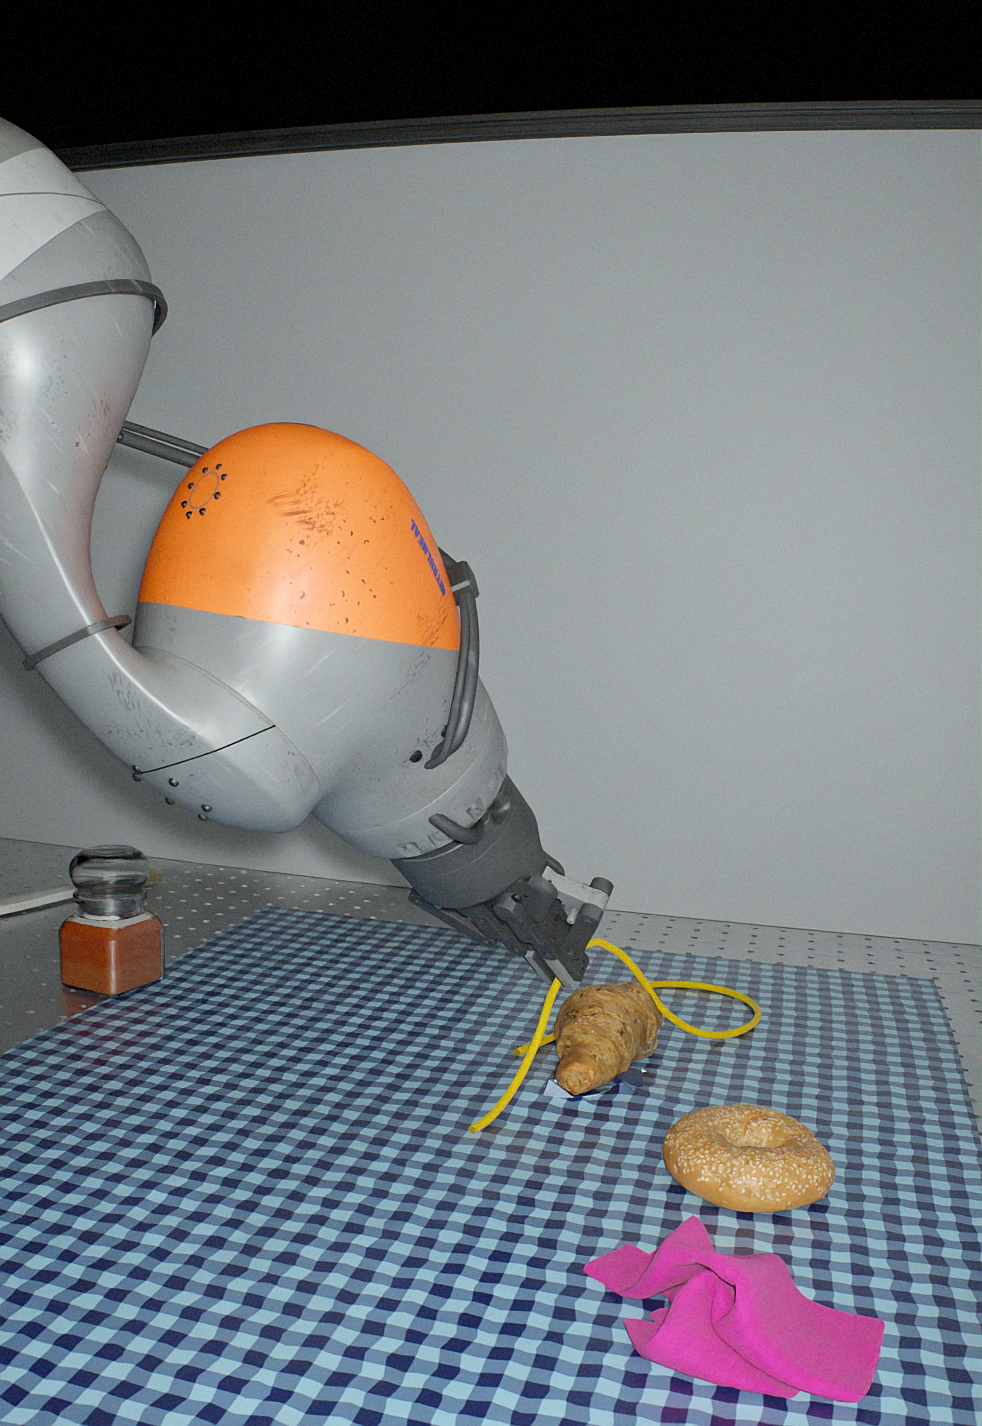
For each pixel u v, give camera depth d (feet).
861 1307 1.605
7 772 4.231
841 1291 1.645
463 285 3.649
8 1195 1.795
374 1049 2.502
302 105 34.022
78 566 1.468
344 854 3.925
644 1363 1.471
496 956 3.192
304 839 3.956
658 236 3.488
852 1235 1.803
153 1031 2.524
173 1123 2.093
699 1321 1.479
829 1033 2.696
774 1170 1.858
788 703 3.526
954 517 3.357
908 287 3.325
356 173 3.699
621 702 3.650
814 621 3.485
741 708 3.562
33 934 3.154
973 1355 1.492
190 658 1.524
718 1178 1.875
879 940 3.479
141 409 3.962
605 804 3.692
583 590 3.647
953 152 3.255
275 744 1.530
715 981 3.050
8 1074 2.246
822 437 3.428
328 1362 1.445
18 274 1.351
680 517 3.553
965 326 3.297
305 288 3.778
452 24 35.071
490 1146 2.078
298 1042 2.516
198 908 3.510
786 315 3.419
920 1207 1.893
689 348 3.498
